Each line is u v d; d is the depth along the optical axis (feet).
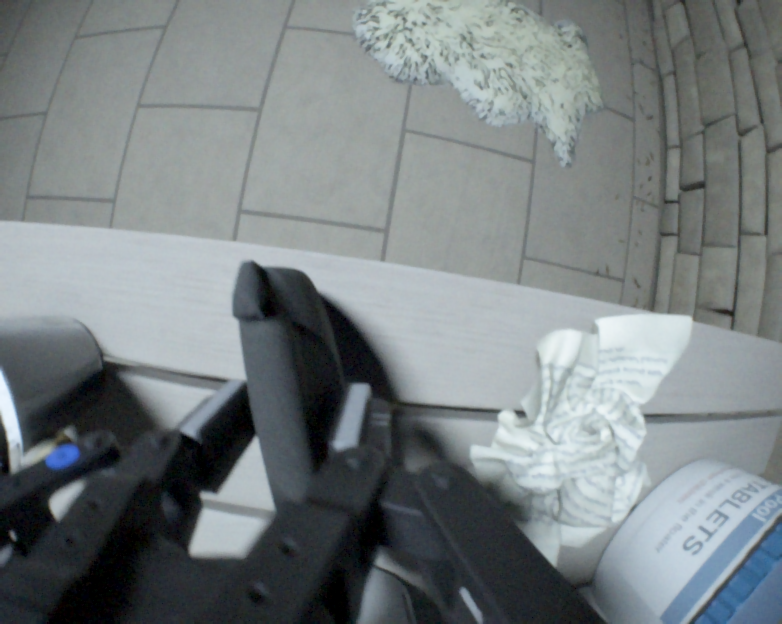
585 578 0.770
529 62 2.956
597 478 0.519
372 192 3.076
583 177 3.311
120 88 2.607
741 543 0.443
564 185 3.294
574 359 0.590
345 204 3.059
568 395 0.645
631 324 0.632
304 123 2.926
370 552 0.225
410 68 2.877
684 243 3.119
